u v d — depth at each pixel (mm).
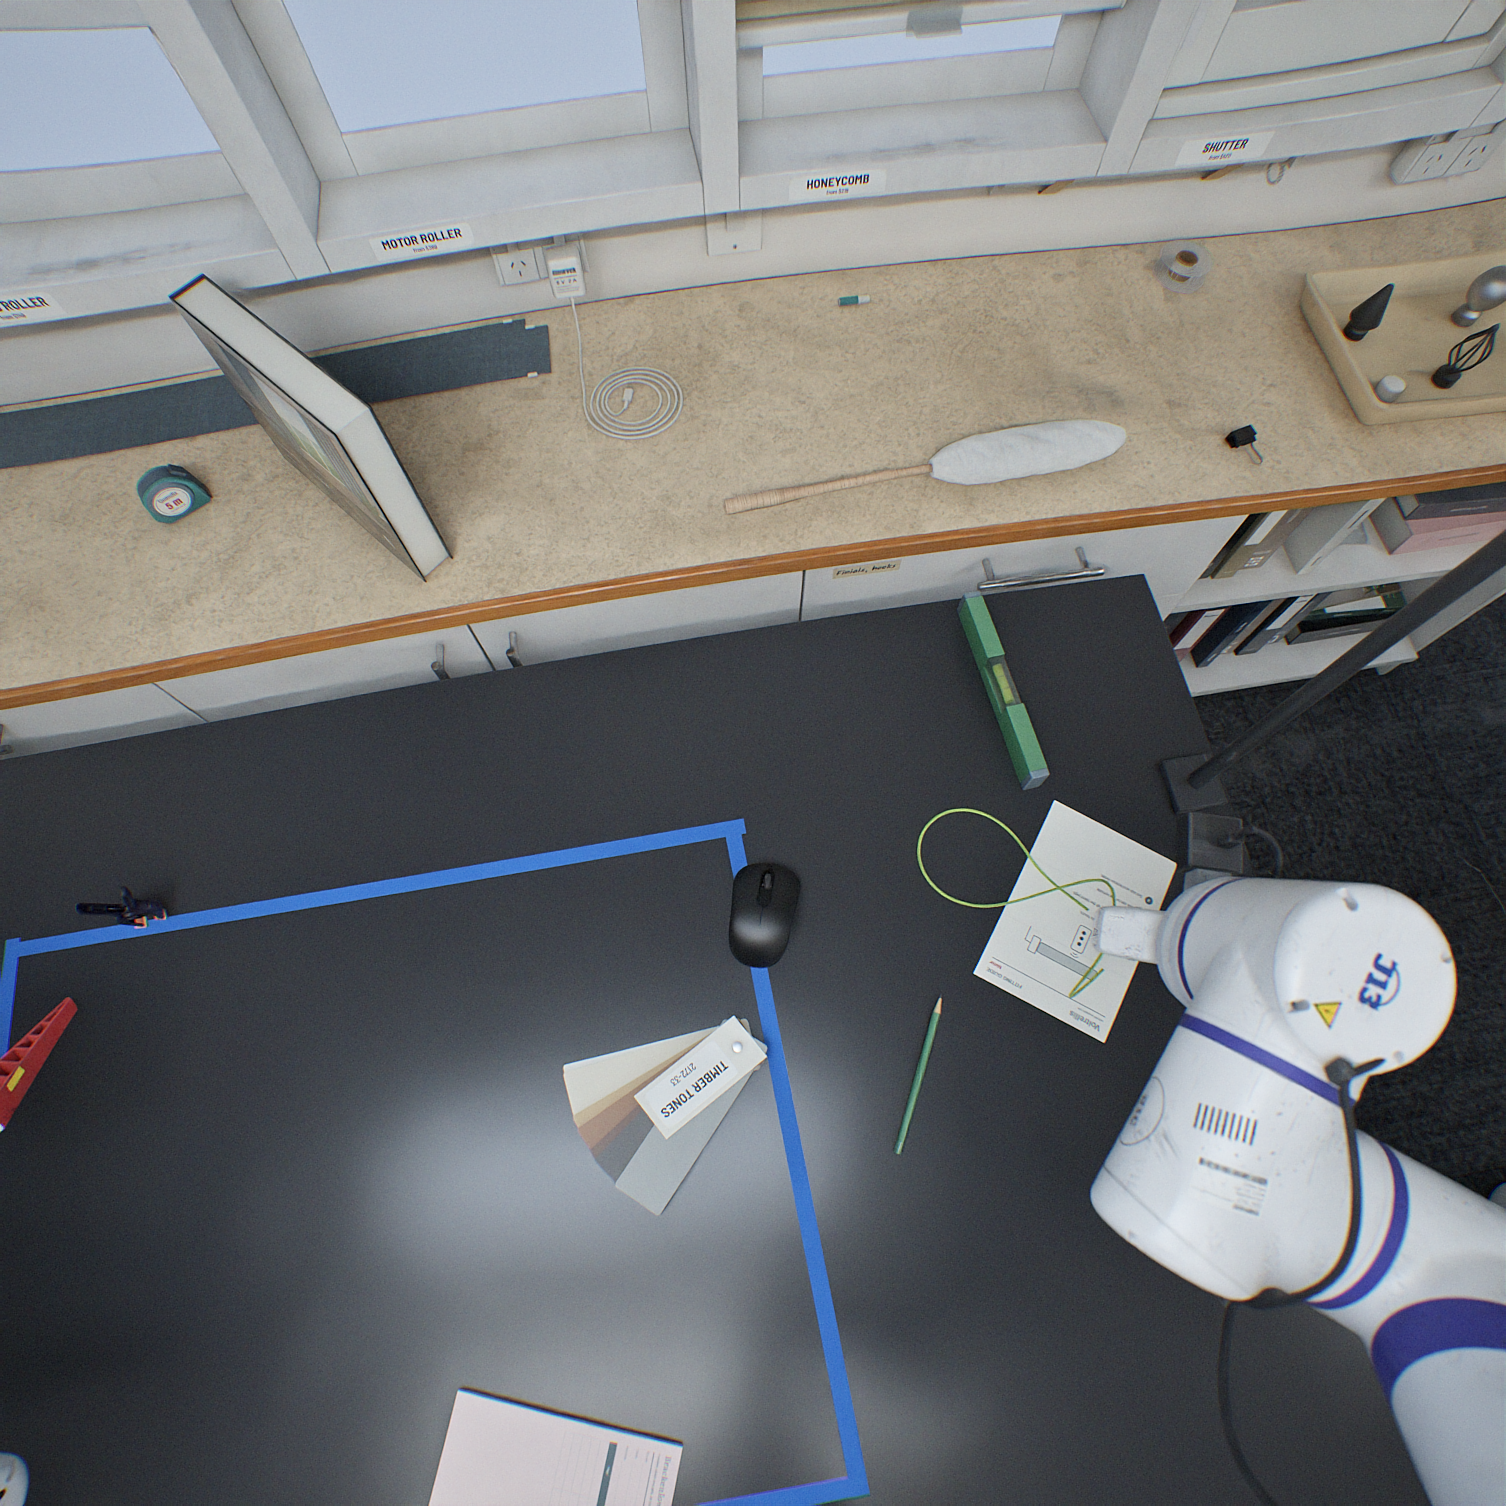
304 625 968
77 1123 819
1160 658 982
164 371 1100
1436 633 1637
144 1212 789
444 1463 710
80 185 853
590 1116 812
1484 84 916
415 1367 743
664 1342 750
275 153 781
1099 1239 773
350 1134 815
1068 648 988
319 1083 832
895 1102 821
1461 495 1320
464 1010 857
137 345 1056
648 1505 698
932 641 993
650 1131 795
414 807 933
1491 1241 406
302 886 903
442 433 1062
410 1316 758
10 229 874
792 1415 727
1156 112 900
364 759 953
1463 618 1579
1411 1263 401
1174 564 1168
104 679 951
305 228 841
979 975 861
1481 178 1160
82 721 1062
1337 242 1172
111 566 1005
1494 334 1001
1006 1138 807
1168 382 1078
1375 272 1097
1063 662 982
